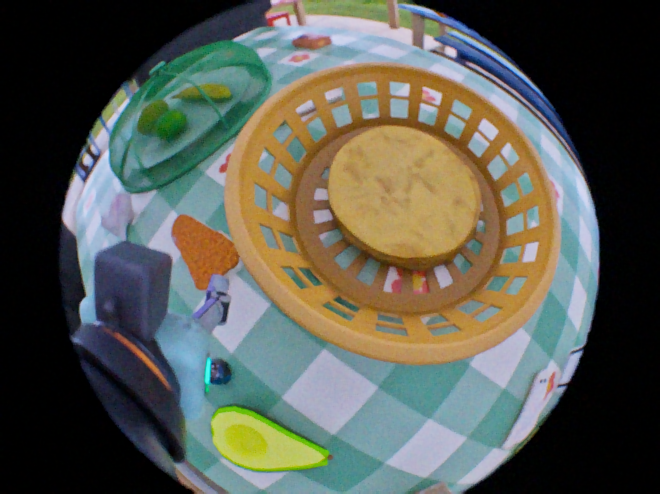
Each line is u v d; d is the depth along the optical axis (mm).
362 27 1794
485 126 279
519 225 232
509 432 158
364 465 178
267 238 255
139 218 289
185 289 249
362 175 225
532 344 191
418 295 222
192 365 61
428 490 143
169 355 58
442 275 227
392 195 217
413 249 200
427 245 200
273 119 214
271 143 221
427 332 163
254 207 195
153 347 55
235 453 161
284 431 168
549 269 134
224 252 243
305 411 203
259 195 272
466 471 151
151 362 51
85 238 308
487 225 234
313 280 238
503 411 173
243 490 168
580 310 183
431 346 132
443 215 207
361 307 205
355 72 222
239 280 245
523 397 173
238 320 234
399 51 358
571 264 206
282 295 149
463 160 259
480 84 317
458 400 189
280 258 189
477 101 201
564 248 215
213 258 242
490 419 174
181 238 254
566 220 224
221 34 593
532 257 219
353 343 138
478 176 250
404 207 212
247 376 217
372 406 199
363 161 230
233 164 184
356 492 165
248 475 179
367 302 221
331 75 219
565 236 219
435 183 217
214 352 226
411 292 224
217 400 210
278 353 221
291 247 250
